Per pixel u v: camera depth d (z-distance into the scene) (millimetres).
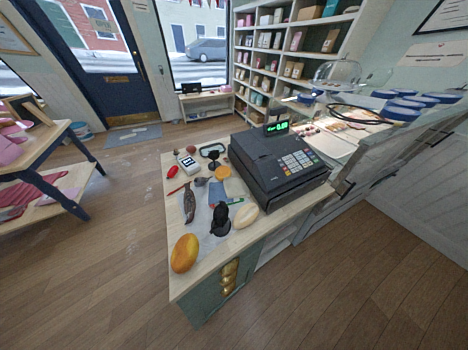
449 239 1386
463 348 1093
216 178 792
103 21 2156
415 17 1235
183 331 998
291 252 1304
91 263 1250
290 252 1304
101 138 2577
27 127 1196
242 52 3076
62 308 1102
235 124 3150
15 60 2025
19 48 1986
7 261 1315
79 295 1133
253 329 1007
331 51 1688
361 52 1461
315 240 1389
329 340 1011
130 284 1147
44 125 1420
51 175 1612
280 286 1145
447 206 1330
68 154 2242
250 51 2999
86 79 2376
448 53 1157
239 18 2727
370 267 1287
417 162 1370
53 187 1213
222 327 1007
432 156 1302
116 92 2615
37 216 1301
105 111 2684
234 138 793
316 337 1011
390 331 1075
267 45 2186
